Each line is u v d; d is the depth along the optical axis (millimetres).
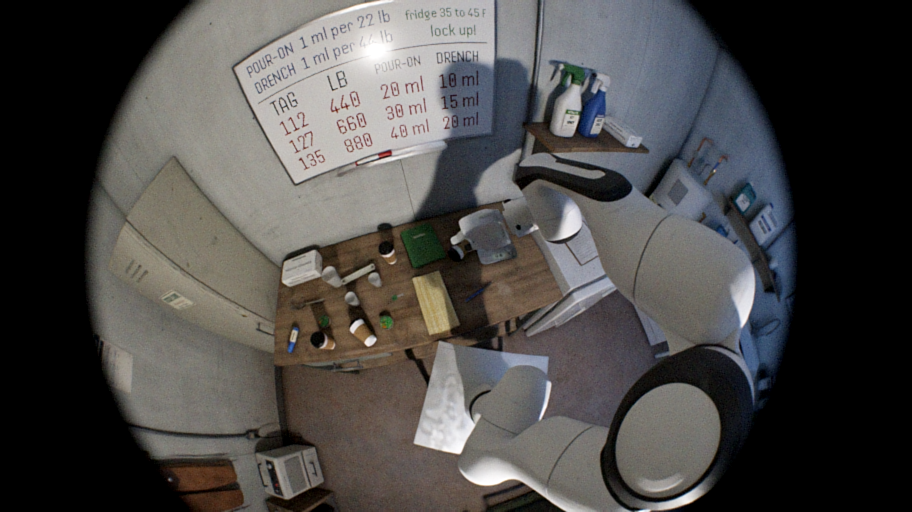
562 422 182
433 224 1017
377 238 1001
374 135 618
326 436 1146
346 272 912
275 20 195
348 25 296
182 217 373
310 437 1124
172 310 465
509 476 183
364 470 1001
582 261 889
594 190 186
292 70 342
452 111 611
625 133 596
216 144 390
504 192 1028
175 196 330
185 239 388
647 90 520
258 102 366
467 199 1013
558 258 917
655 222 127
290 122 471
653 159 985
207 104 267
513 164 885
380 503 826
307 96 428
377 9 278
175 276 348
